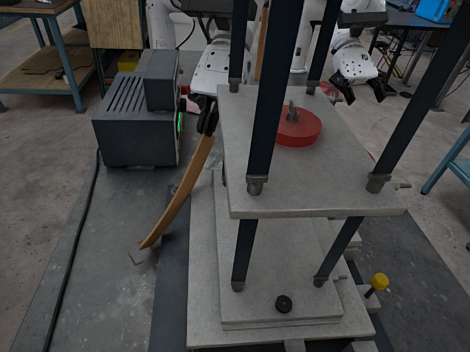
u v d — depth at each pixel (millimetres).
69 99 2491
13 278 1244
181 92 859
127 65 2546
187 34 2204
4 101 2400
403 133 232
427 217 1678
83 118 2269
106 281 502
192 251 458
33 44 3493
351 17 683
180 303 462
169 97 654
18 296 1187
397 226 641
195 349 383
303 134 317
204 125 505
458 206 1765
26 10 1795
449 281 543
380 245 598
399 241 609
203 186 573
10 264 1293
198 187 570
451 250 1505
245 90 428
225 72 502
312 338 371
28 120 2201
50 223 1479
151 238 523
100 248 552
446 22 2519
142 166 727
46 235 1422
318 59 400
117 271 518
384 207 259
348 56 744
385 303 503
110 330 443
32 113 2281
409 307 500
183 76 1198
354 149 327
